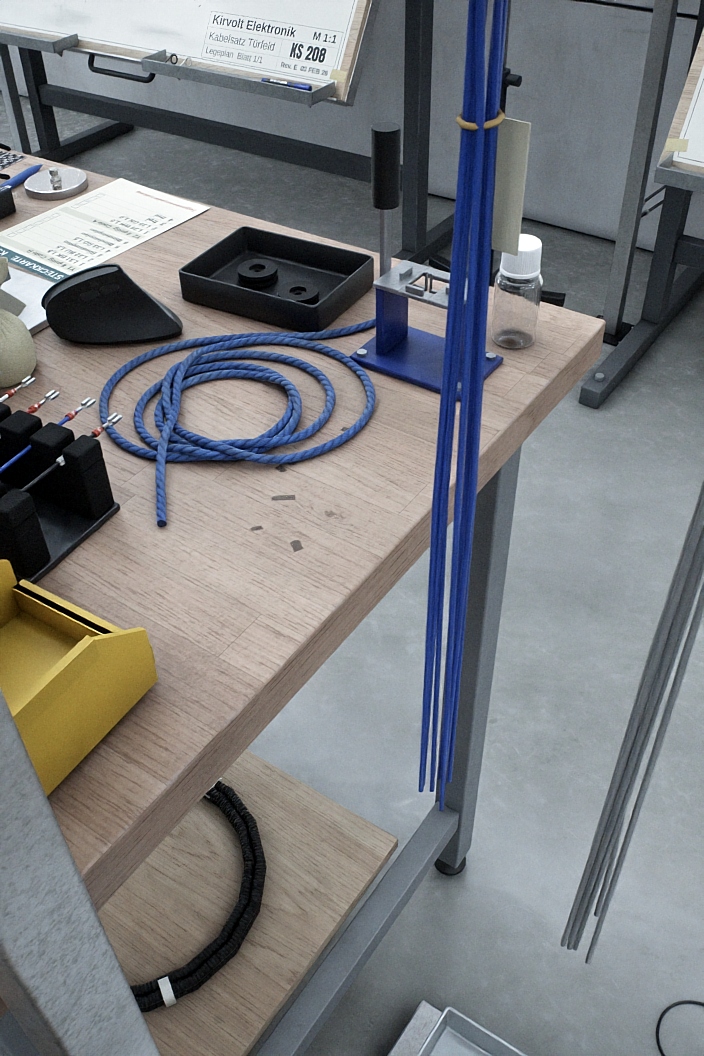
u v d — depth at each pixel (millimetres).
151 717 546
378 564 637
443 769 449
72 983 383
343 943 1153
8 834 312
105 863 487
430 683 422
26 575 620
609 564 1884
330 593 616
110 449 732
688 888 1383
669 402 2288
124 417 763
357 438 737
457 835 1323
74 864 353
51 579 629
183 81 3513
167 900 1176
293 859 1215
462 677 1106
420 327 857
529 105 2817
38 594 575
